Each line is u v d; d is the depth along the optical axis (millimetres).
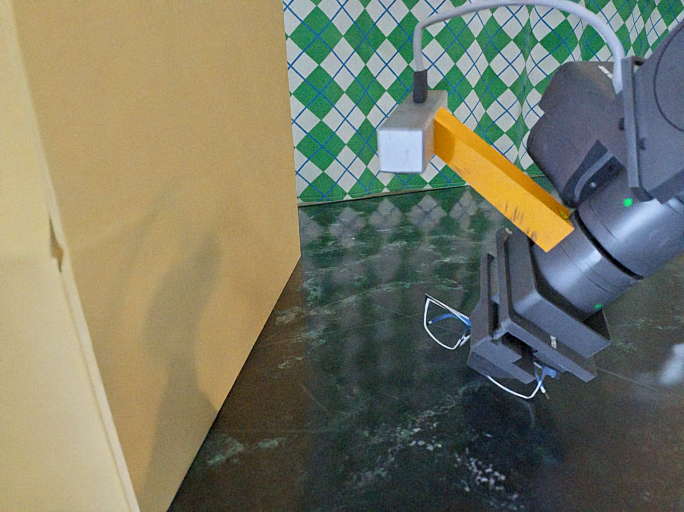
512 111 945
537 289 255
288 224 507
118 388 187
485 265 321
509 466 251
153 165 215
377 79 835
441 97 277
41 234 156
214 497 237
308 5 737
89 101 167
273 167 439
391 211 776
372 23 795
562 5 209
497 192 261
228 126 316
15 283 163
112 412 183
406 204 819
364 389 322
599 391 309
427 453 263
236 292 336
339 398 313
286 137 492
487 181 259
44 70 144
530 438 270
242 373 344
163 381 226
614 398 301
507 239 321
